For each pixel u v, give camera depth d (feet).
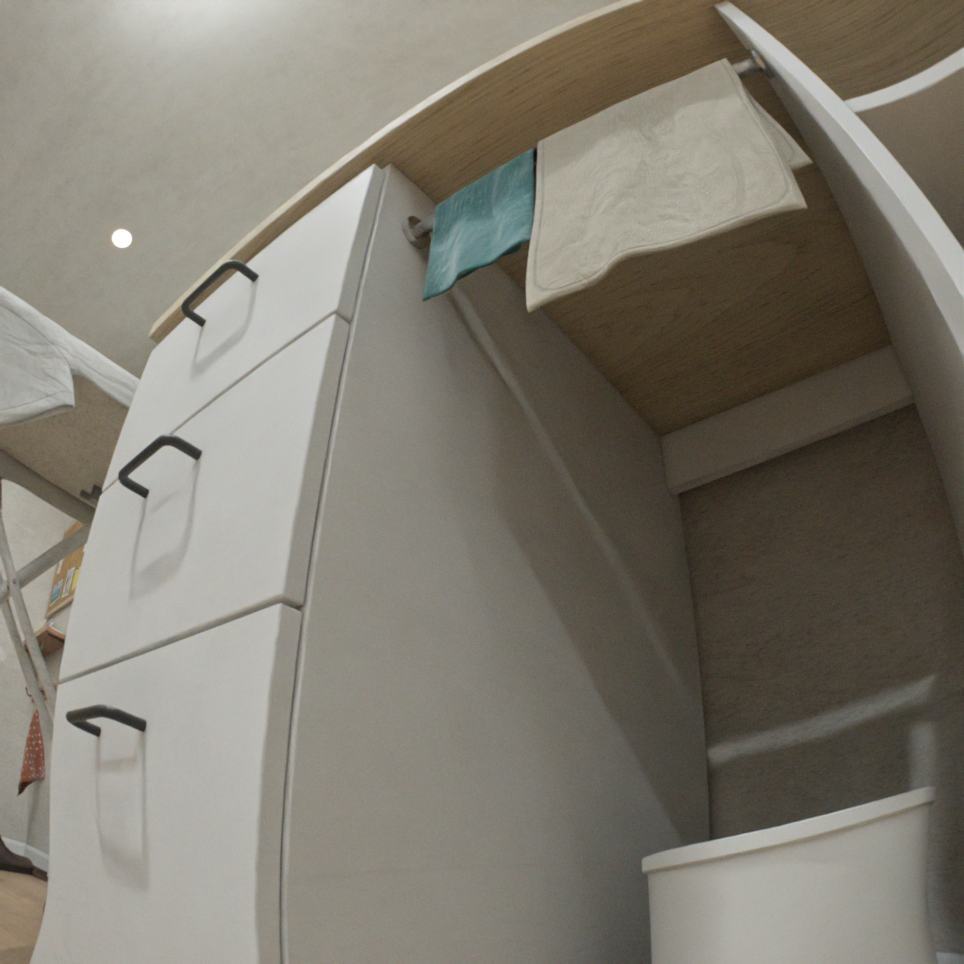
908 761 2.157
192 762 1.275
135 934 1.174
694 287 2.606
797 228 2.303
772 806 2.469
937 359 1.350
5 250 7.554
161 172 7.132
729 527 3.188
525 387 2.387
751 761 2.627
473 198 1.910
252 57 5.899
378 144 2.108
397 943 1.184
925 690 2.247
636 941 1.846
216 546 1.568
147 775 1.373
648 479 3.064
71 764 1.704
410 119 2.028
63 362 2.577
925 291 1.102
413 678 1.510
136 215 7.648
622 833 1.982
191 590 1.562
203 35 5.440
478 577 1.823
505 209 1.760
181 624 1.528
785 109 1.854
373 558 1.535
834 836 1.070
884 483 2.754
